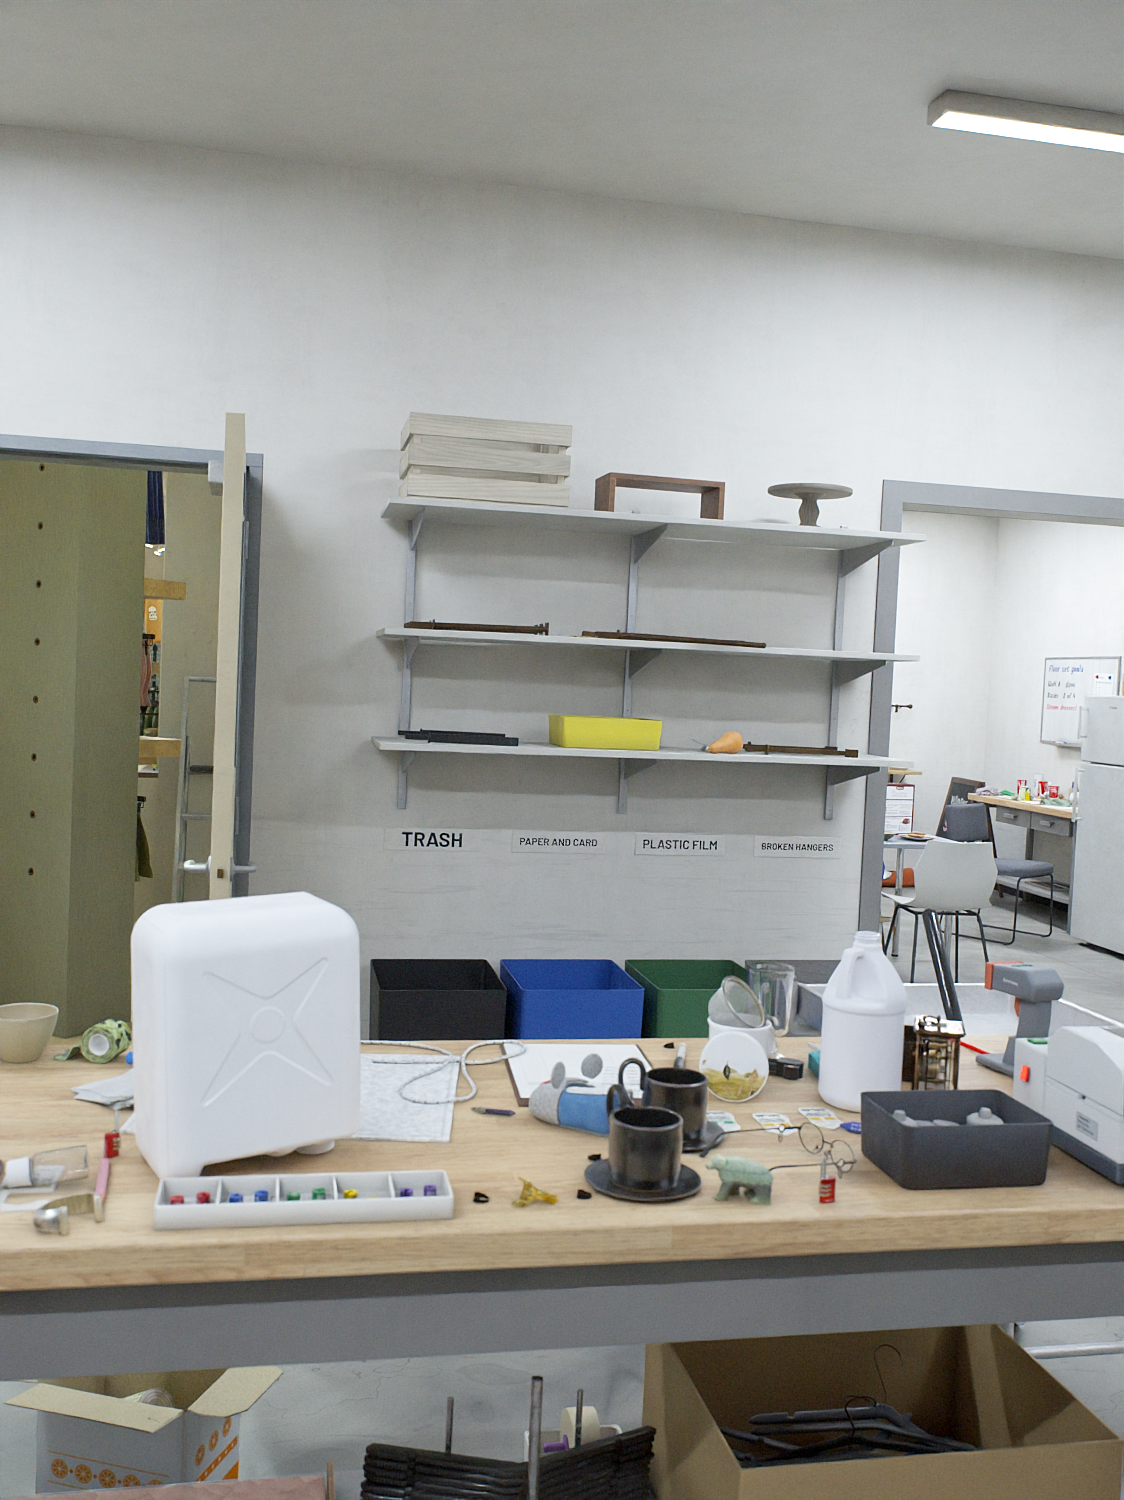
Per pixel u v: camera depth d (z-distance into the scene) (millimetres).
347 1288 1480
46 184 3869
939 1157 1624
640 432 4259
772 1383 2249
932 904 6636
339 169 4031
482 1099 1901
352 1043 1609
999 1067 2149
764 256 4310
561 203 4170
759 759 3972
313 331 4041
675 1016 3903
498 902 4247
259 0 3060
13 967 5458
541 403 4191
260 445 4027
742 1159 1572
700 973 4348
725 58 3240
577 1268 1532
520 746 3896
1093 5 2918
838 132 3637
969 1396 2271
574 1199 1548
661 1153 1566
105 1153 1608
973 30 3050
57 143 3869
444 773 4191
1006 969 2162
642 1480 2011
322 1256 1417
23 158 3853
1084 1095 1743
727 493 4327
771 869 4425
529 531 4204
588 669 4266
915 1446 2082
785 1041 2290
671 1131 1573
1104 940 8129
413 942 4199
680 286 4260
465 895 4224
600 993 3852
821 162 3847
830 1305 1598
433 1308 1501
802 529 3961
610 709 4287
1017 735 10473
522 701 4228
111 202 3907
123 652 5467
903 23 3033
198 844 7162
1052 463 4552
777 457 4355
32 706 5378
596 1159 1673
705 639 3907
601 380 4225
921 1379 2304
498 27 3136
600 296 4210
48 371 3897
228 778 3210
